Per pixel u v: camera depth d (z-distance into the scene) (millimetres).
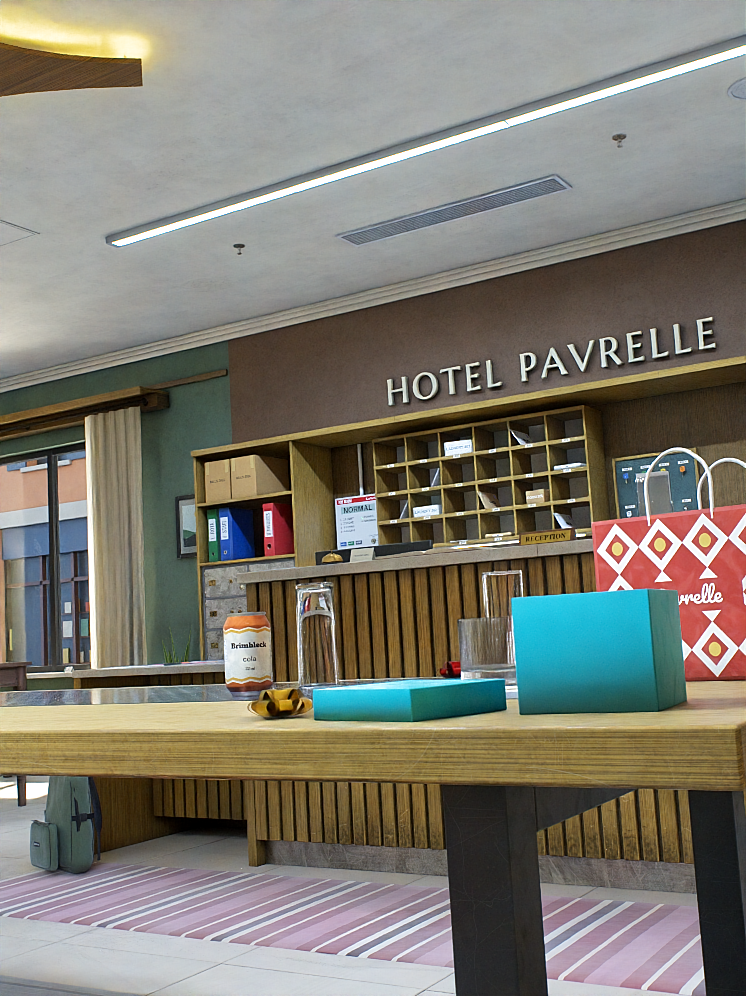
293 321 7318
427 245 6233
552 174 5353
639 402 6069
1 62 3882
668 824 3494
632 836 3550
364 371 7029
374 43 4078
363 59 4187
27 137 4663
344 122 4688
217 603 6977
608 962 2828
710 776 792
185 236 5887
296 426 7272
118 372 8134
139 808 5005
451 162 5149
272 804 4276
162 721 1167
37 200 5314
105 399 7777
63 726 1179
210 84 4308
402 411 6864
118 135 4691
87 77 4015
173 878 4155
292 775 976
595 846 3609
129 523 7721
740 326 5838
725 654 1320
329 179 5180
